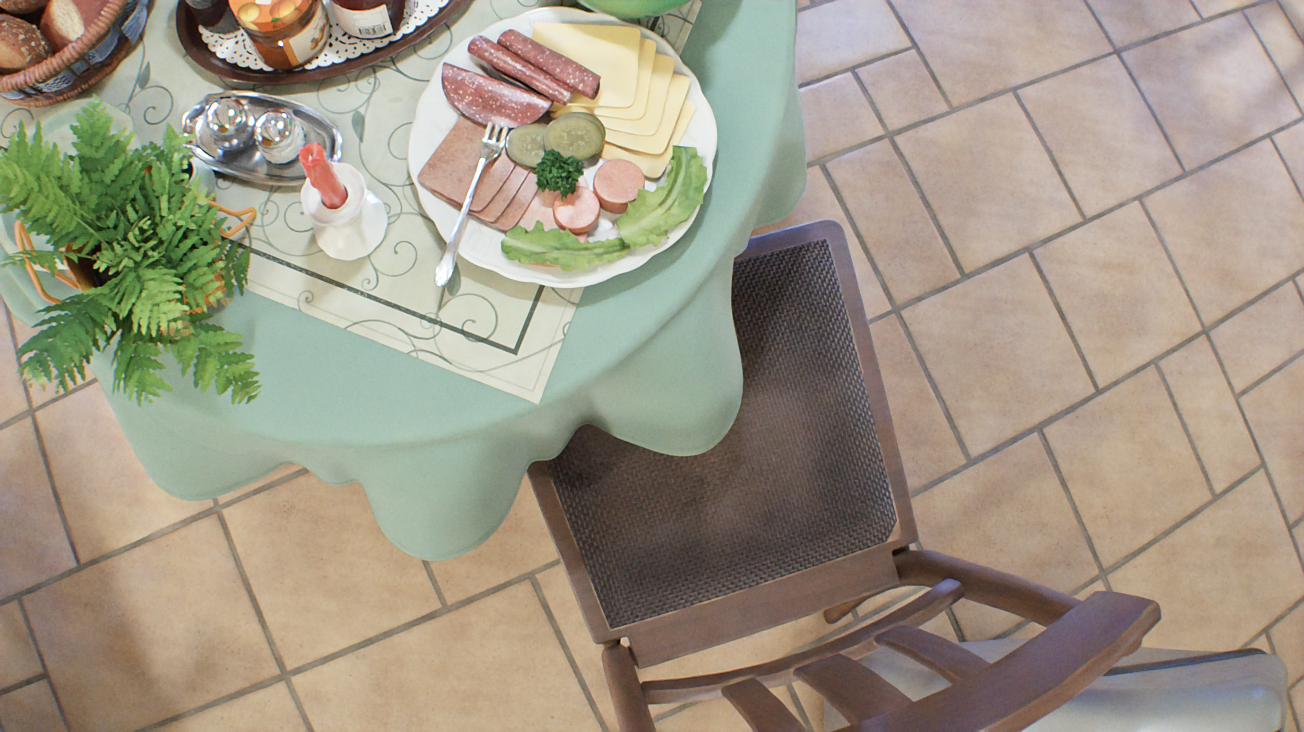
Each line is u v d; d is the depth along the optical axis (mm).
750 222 933
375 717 1398
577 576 1042
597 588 1040
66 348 570
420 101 807
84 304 607
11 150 578
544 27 831
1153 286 1703
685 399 882
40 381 554
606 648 1037
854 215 1665
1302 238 1775
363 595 1440
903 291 1644
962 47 1769
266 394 763
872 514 1080
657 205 799
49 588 1372
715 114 859
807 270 1135
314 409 765
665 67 833
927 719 648
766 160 857
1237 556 1605
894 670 1175
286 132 764
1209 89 1827
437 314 792
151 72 812
